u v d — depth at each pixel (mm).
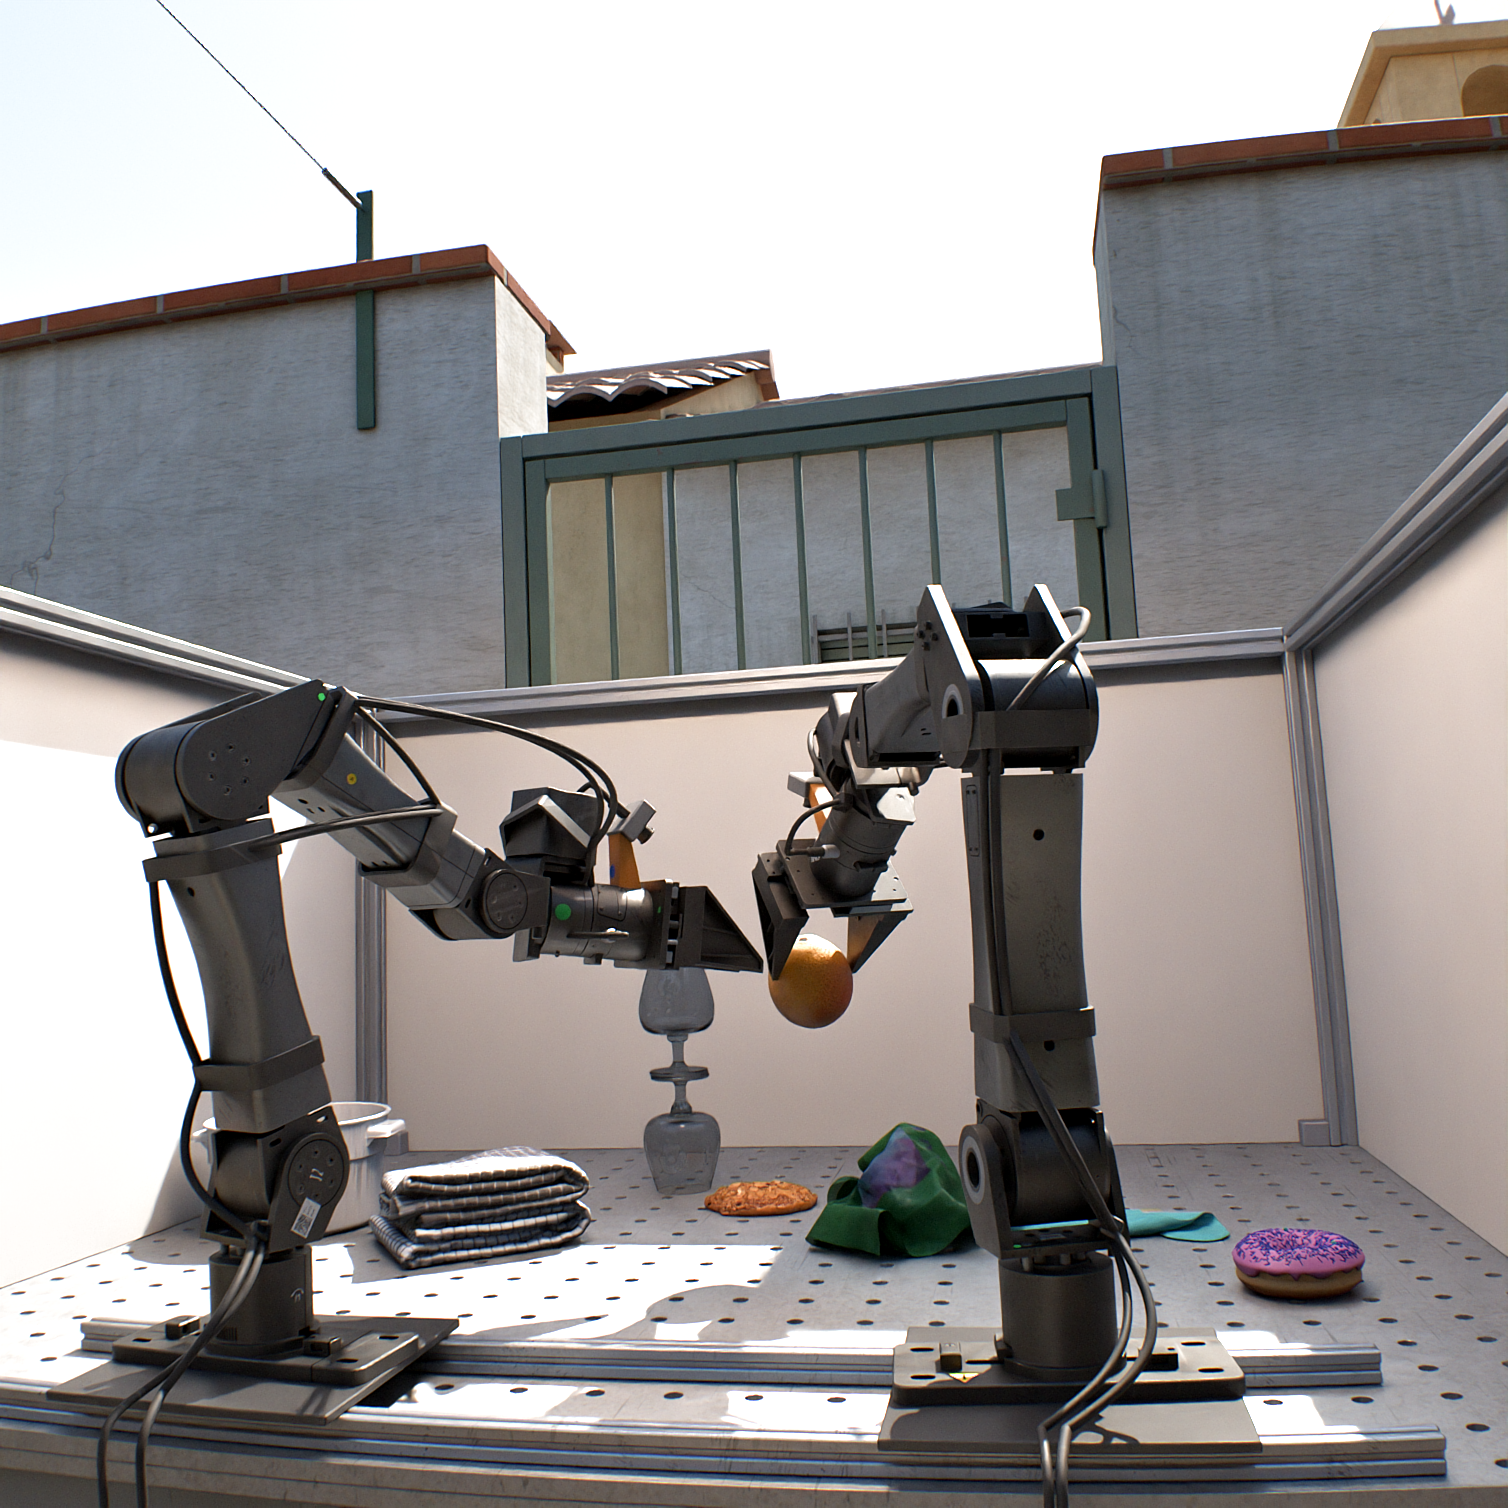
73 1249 1213
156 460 2424
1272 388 2056
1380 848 1349
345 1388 790
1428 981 1212
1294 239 2075
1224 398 2068
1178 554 2054
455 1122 1760
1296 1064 1569
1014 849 779
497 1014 1766
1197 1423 680
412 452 2326
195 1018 1432
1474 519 1009
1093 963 1626
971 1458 693
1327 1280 952
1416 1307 921
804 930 1699
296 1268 847
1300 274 2067
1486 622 1000
